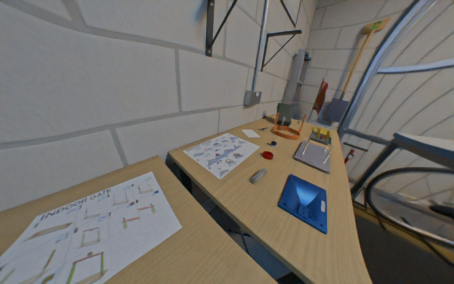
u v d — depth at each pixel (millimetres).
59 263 146
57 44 177
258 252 730
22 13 155
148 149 398
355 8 935
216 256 181
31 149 197
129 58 265
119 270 147
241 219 243
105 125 281
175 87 386
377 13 876
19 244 163
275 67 871
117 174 322
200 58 408
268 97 979
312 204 274
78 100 223
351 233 211
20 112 176
